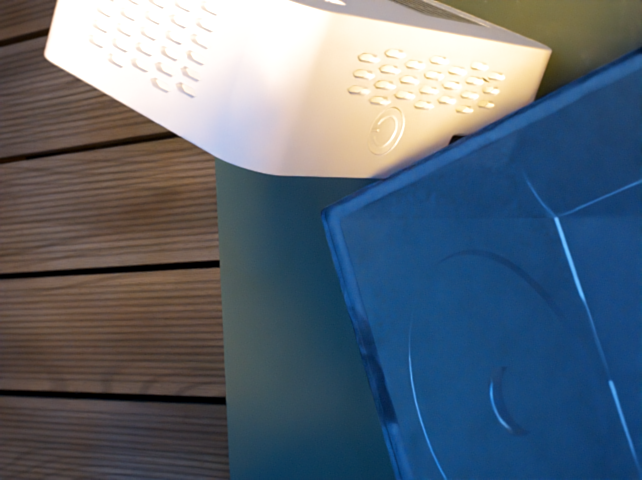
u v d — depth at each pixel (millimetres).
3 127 1654
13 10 1635
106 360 1529
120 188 1507
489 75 261
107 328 1527
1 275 1828
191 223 1430
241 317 341
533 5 281
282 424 332
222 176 345
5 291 1656
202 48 226
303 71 220
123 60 240
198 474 1429
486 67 257
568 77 276
